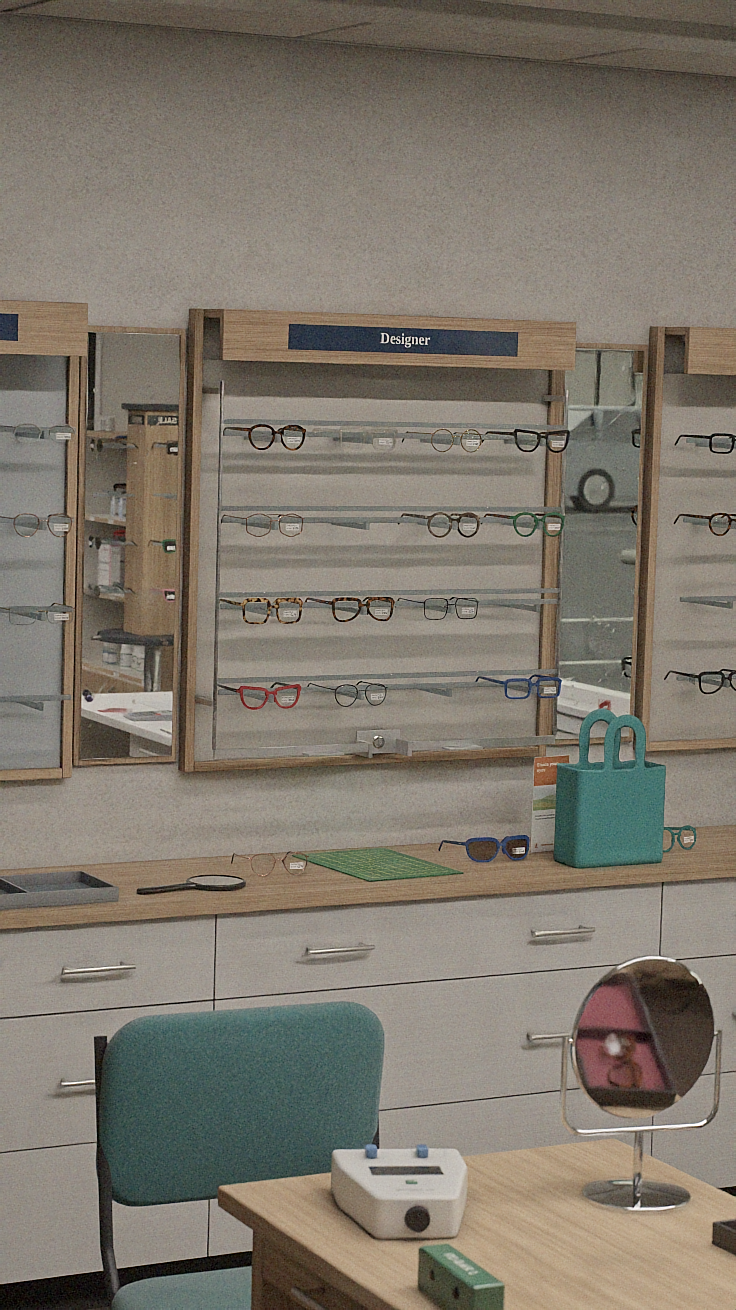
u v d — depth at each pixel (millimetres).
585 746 5654
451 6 4540
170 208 5393
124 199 5347
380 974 5353
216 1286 4009
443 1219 3328
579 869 5555
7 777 5323
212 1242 5247
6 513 5278
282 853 5638
